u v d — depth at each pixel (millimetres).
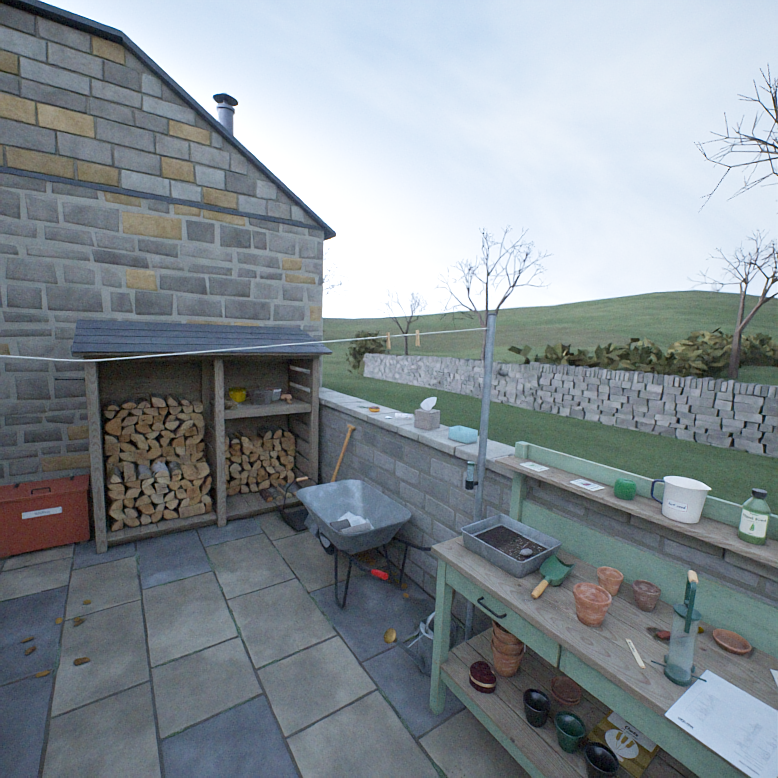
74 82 3333
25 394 3431
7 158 3179
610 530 1819
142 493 3542
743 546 1277
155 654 2296
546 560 1707
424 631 2242
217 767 1720
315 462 4236
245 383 4395
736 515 1404
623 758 1532
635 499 1625
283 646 2393
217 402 3614
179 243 3919
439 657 1949
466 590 1771
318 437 4386
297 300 4643
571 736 1524
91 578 2951
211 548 3414
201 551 3361
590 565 1800
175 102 3746
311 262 4674
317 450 4230
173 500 3636
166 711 1961
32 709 1943
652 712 1167
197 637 2435
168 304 3929
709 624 1448
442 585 1906
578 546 1891
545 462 2024
